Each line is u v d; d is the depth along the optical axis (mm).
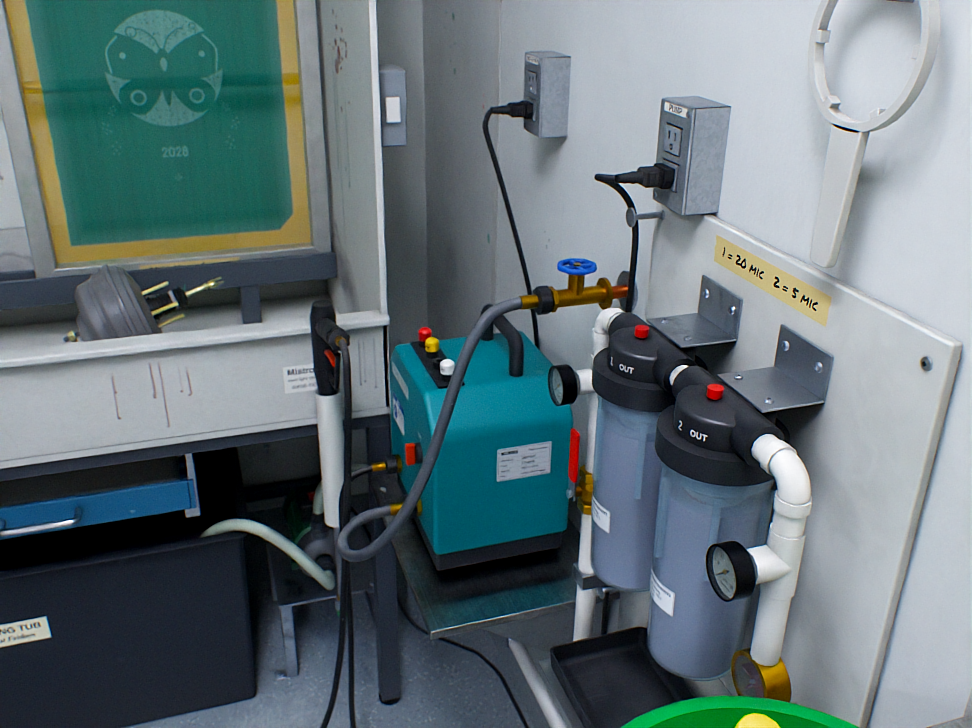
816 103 796
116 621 1794
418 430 1387
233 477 1972
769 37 902
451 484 1349
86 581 1735
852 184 770
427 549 1488
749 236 955
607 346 1115
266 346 1550
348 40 1564
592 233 1351
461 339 1504
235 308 2094
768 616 836
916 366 748
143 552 1733
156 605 1807
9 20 1670
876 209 792
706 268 1034
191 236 1928
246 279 1947
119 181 1840
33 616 1732
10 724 1820
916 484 765
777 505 793
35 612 1730
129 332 1666
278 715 1950
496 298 1820
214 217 1927
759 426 820
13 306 1821
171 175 1866
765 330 941
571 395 1113
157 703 1911
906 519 781
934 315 744
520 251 1489
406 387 1428
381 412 1671
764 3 903
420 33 2088
